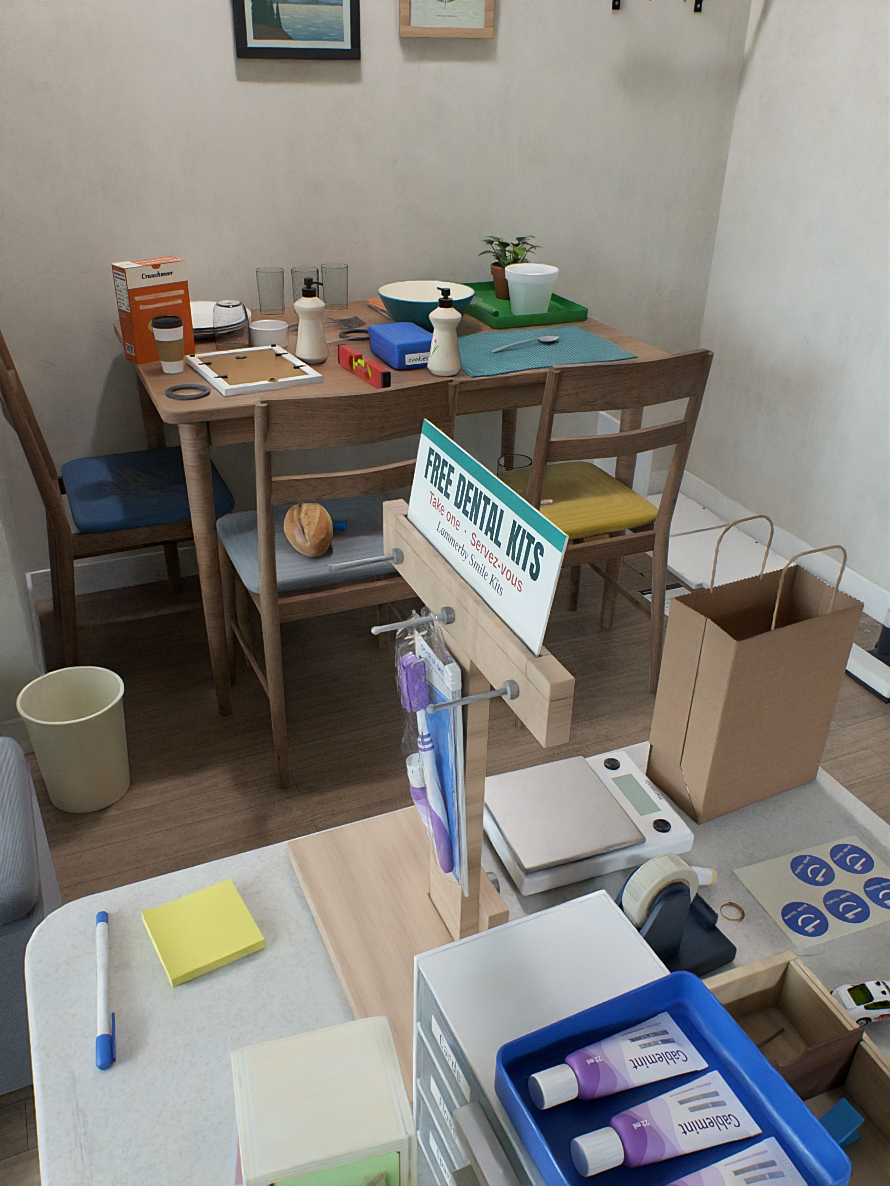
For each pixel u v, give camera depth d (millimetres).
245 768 2124
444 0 2414
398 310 2332
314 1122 444
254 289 2569
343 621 2665
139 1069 696
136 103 2267
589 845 852
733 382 3105
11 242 2298
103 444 2602
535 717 557
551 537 539
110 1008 738
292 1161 429
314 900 807
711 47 2761
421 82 2495
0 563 1945
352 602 1980
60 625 2614
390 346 2113
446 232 2704
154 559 2800
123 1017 732
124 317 2096
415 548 689
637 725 2286
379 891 817
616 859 855
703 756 895
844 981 773
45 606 2702
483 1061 517
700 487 3340
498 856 883
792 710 906
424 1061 624
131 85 2247
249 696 2355
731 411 3140
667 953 764
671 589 2857
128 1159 641
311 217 2542
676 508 3316
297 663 2483
